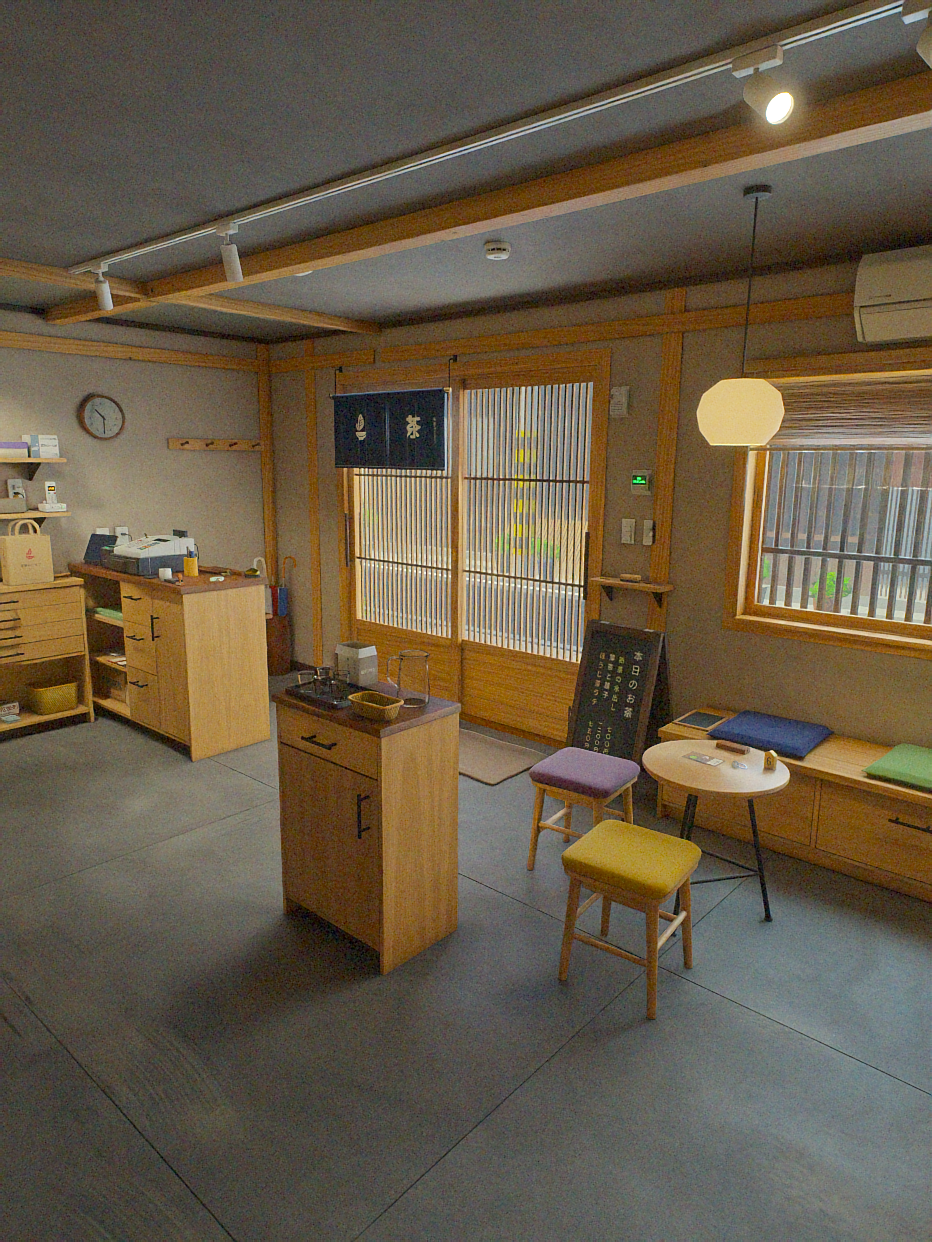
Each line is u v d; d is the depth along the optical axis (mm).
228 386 5537
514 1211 1751
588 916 2852
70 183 2451
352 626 5590
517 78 1735
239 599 4320
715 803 3441
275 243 3100
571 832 3042
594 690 3746
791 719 3534
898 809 2960
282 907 2893
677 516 3836
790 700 3602
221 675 4302
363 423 5090
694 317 3631
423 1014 2349
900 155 2173
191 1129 1954
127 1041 2241
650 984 2325
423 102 1855
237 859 3231
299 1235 1696
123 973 2528
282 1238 1690
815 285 3298
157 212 2726
